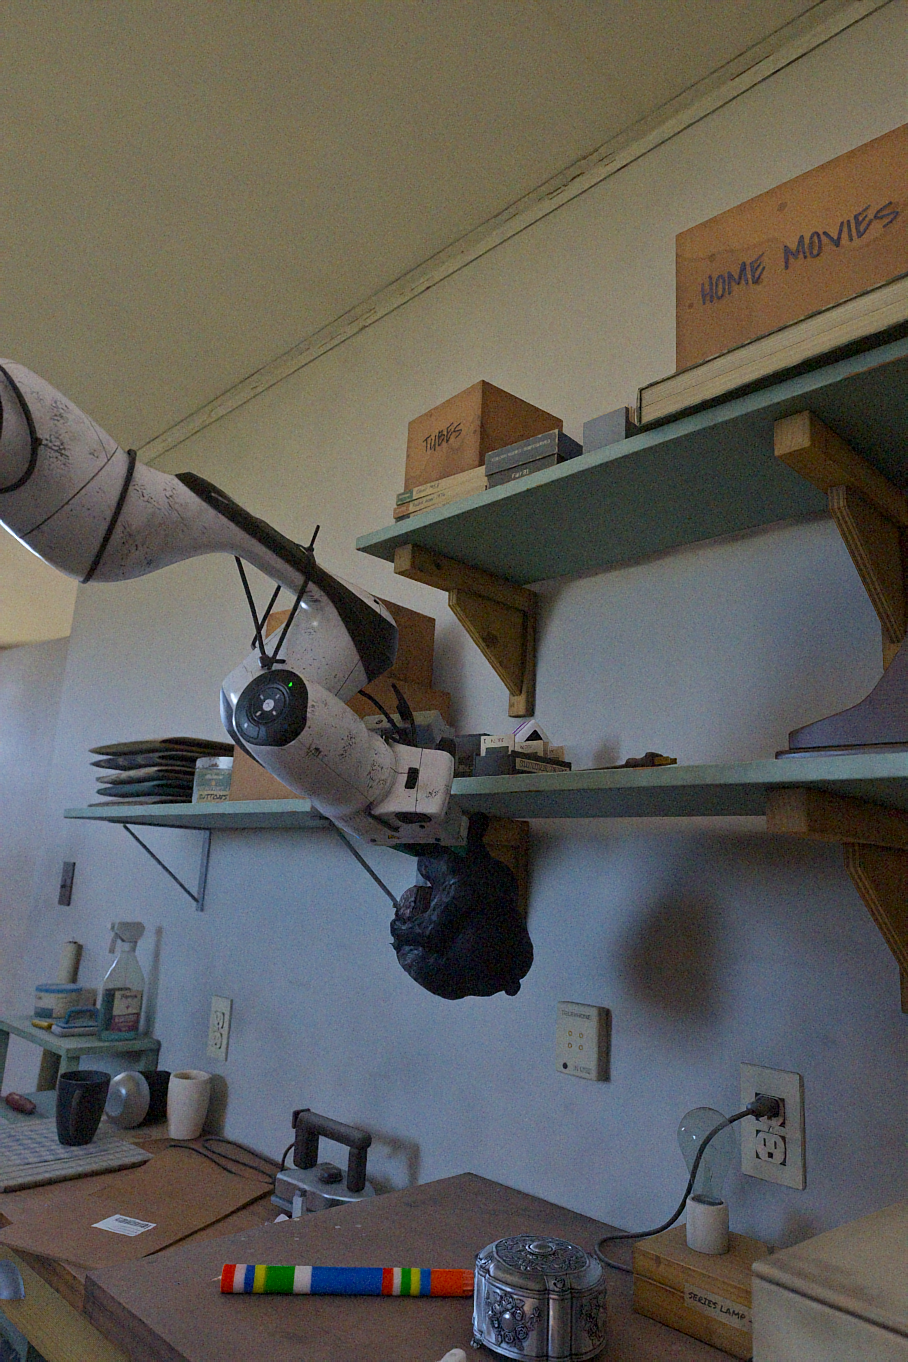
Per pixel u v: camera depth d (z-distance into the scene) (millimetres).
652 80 1343
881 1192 920
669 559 1255
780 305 882
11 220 1712
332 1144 1522
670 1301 867
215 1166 1562
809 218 880
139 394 2325
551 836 1312
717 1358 812
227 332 2034
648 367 1348
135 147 1521
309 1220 1081
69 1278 1136
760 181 1266
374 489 1796
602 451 982
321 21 1278
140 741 1736
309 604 809
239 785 1466
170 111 1444
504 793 948
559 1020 1212
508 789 940
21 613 4495
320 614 810
